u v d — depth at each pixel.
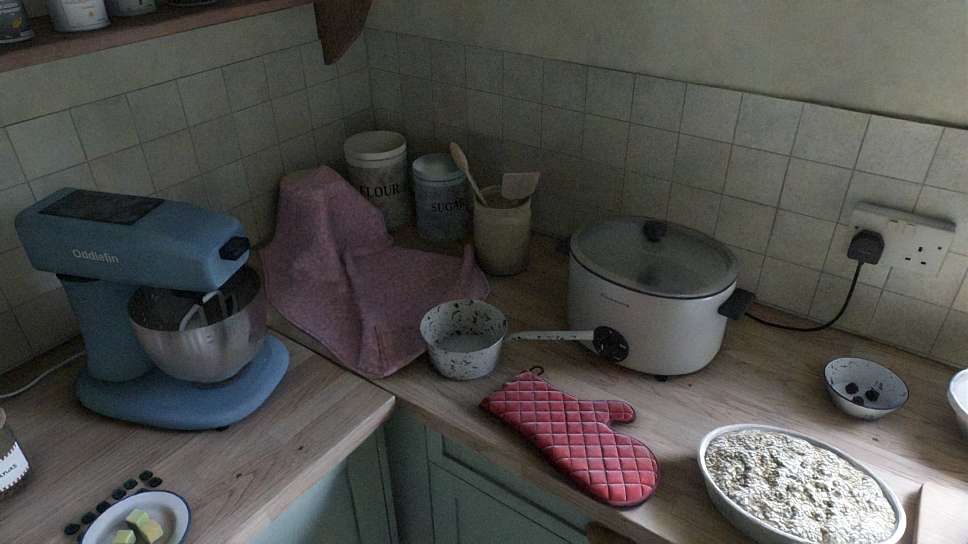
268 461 0.997
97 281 1.014
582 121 1.371
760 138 1.173
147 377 1.106
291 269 1.442
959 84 0.978
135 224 0.947
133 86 1.213
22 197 1.110
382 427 1.184
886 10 0.989
